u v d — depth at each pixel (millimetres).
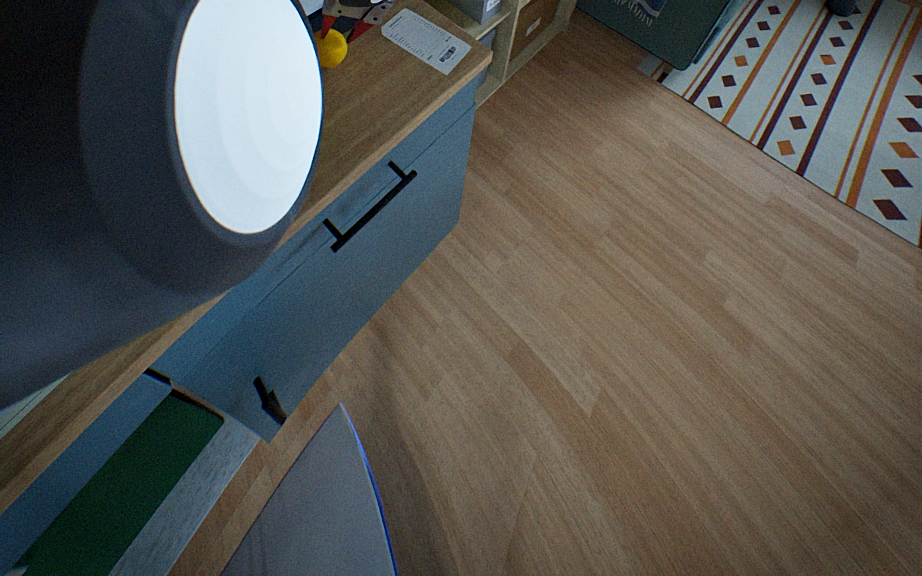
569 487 1144
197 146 103
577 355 1281
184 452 1029
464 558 1088
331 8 675
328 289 905
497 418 1189
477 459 1149
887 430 1310
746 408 1267
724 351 1326
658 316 1358
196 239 103
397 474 1130
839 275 1493
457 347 1271
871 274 1511
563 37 2064
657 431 1213
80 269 92
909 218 1638
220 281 114
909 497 1261
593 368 1266
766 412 1271
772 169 1702
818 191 1662
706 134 1781
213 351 690
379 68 821
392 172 843
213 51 110
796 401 1295
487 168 1622
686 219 1554
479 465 1145
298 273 768
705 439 1221
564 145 1704
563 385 1238
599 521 1130
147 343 550
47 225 89
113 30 96
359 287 1038
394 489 1120
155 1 104
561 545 1108
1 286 90
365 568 446
